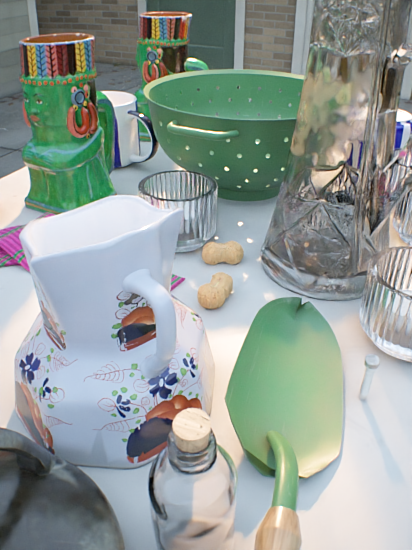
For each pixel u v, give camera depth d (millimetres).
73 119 493
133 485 271
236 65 4591
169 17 672
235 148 494
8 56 3822
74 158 510
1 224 527
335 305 417
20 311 401
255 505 263
